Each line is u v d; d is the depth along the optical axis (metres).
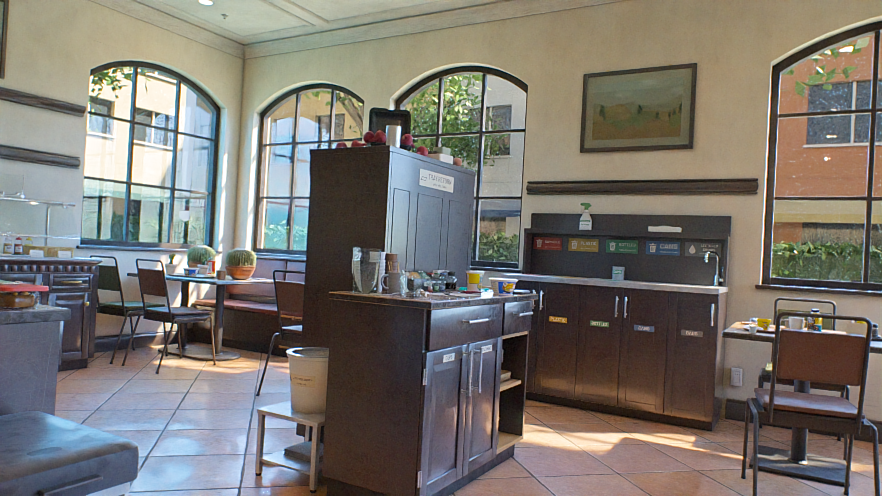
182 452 3.103
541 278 4.555
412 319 2.441
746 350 4.376
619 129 4.860
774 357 2.706
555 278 4.502
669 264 4.622
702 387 4.018
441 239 3.475
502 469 3.106
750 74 4.426
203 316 5.236
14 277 4.434
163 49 6.116
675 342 4.109
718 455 3.533
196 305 6.511
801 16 4.281
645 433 3.912
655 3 4.770
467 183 3.711
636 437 3.812
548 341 4.544
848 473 2.982
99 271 5.338
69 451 1.226
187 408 3.923
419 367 2.417
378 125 3.480
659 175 4.711
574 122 5.055
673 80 4.672
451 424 2.601
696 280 4.525
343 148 3.156
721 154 4.501
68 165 5.371
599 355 4.355
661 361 4.145
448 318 2.542
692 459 3.434
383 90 6.014
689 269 4.551
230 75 6.829
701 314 4.037
